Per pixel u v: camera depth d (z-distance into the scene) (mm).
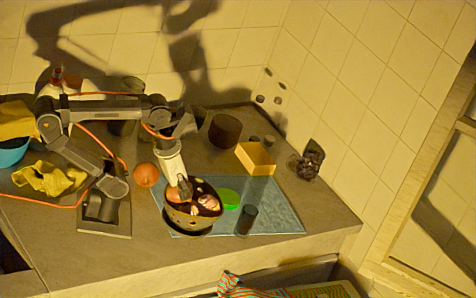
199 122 3094
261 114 3325
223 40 3080
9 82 2713
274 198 2947
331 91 3038
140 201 2741
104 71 2883
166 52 2975
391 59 2821
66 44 2740
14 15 2580
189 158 2984
